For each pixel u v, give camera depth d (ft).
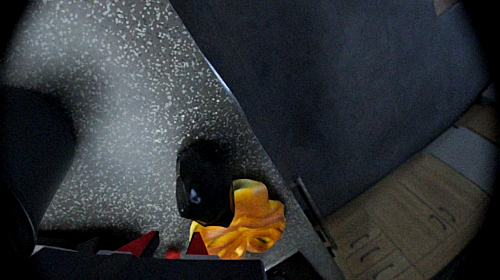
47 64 0.620
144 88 0.746
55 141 0.615
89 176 0.833
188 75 0.768
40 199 0.507
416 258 4.558
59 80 0.653
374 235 5.417
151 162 0.882
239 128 0.922
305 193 2.174
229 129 0.911
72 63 0.644
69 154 0.698
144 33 0.669
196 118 0.849
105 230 0.974
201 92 0.808
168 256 1.077
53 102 0.676
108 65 0.680
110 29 0.635
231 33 3.516
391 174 6.521
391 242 5.090
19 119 0.515
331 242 2.790
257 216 0.994
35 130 0.548
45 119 0.604
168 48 0.710
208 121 0.869
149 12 0.645
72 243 0.879
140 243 0.412
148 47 0.691
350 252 5.434
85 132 0.753
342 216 6.425
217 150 0.939
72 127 0.731
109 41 0.649
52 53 0.612
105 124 0.762
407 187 5.795
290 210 1.264
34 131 0.543
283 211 1.192
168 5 0.653
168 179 0.941
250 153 0.998
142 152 0.851
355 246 5.473
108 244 0.894
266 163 1.051
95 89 0.700
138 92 0.746
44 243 0.812
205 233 0.987
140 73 0.720
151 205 0.980
